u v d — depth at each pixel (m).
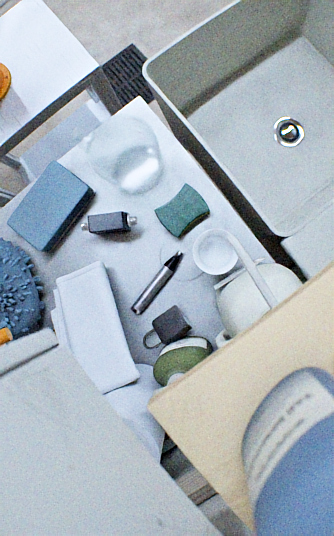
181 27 1.654
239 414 0.297
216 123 1.091
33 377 0.225
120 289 0.759
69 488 0.179
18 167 1.569
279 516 0.166
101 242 0.763
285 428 0.222
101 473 0.213
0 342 0.485
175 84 0.954
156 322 0.726
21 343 0.241
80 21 1.701
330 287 0.291
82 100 1.695
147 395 0.614
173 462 0.616
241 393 0.297
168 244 0.750
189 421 0.301
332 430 0.182
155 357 0.752
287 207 1.071
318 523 0.147
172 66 0.869
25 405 0.199
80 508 0.174
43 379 0.233
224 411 0.298
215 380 0.299
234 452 0.297
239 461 0.297
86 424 0.239
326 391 0.229
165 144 0.752
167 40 1.660
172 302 0.749
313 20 0.971
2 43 0.872
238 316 0.503
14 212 0.726
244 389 0.297
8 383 0.199
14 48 0.869
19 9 0.870
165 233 0.751
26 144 1.719
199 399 0.300
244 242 0.737
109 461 0.230
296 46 1.069
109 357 0.634
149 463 0.273
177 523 0.240
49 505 0.158
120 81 1.678
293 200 1.070
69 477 0.186
